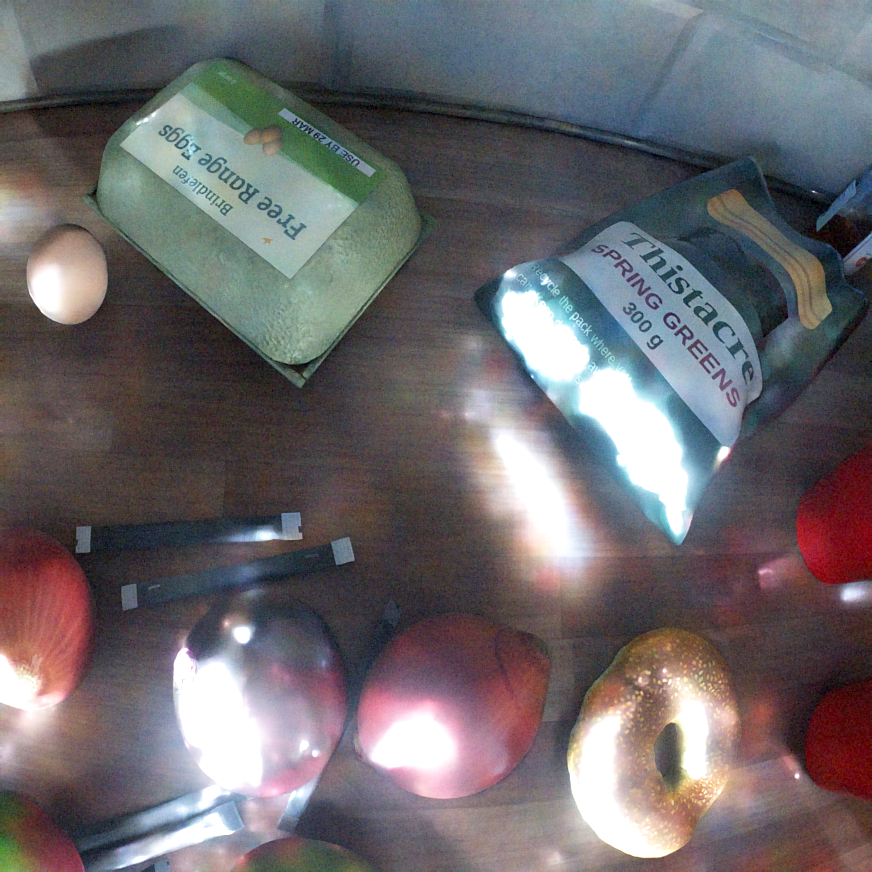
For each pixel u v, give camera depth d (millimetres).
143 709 269
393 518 316
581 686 307
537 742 295
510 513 326
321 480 315
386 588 306
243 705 214
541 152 398
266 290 264
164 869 241
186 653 228
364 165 287
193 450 308
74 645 222
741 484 354
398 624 302
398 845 270
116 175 271
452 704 227
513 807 284
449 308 353
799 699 322
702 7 304
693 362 270
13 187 331
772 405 293
